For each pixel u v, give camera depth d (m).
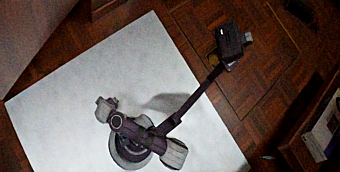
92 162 0.984
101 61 1.146
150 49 1.223
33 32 0.853
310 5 1.623
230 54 0.797
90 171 0.969
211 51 1.315
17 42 0.784
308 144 0.921
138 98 1.127
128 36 1.219
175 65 1.224
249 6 1.480
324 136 0.895
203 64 1.279
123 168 0.987
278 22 1.494
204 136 1.133
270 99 1.298
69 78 1.083
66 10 1.011
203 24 1.361
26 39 0.830
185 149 0.646
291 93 1.342
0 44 0.697
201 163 1.086
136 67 1.175
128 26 1.237
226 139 1.151
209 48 1.319
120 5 1.282
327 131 0.906
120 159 0.974
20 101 0.992
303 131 0.953
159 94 1.156
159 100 1.146
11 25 0.708
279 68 1.380
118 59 1.168
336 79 1.094
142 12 1.302
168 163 0.631
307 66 1.435
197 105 1.179
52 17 0.931
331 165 0.862
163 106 1.141
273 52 1.408
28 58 0.906
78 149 0.989
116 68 1.151
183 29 1.323
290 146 0.867
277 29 1.473
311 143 0.906
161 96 1.155
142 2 1.322
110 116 0.669
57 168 0.939
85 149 0.996
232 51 0.796
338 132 0.916
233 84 1.279
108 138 1.035
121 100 1.106
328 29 1.593
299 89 1.364
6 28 0.691
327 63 1.486
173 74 1.205
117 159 0.971
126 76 1.150
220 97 1.238
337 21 1.647
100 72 1.127
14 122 0.955
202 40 1.326
